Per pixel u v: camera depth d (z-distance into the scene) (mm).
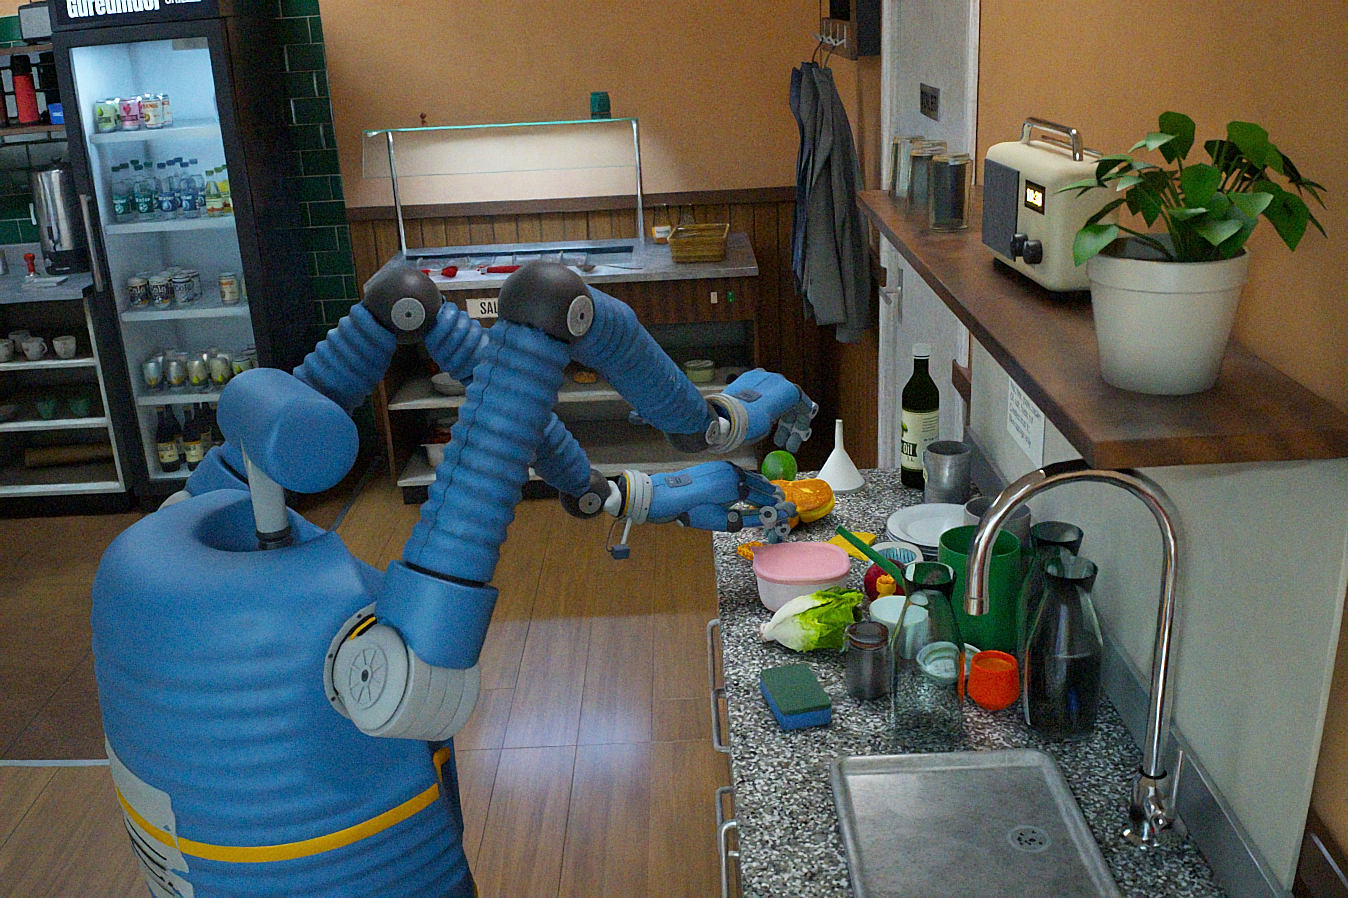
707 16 4812
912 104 3118
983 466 2305
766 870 1369
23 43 4838
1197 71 1378
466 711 1393
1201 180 1055
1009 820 1423
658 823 2910
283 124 4847
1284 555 1159
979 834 1403
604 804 2989
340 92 4909
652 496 1984
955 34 2612
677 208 5049
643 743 3222
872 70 3642
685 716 3332
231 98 4284
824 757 1563
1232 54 1284
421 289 1761
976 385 2375
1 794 3123
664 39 4840
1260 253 1251
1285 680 1163
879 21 3446
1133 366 1117
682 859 2786
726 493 1982
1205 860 1338
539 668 3610
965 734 1596
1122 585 1615
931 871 1348
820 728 1625
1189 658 1401
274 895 1463
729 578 2050
